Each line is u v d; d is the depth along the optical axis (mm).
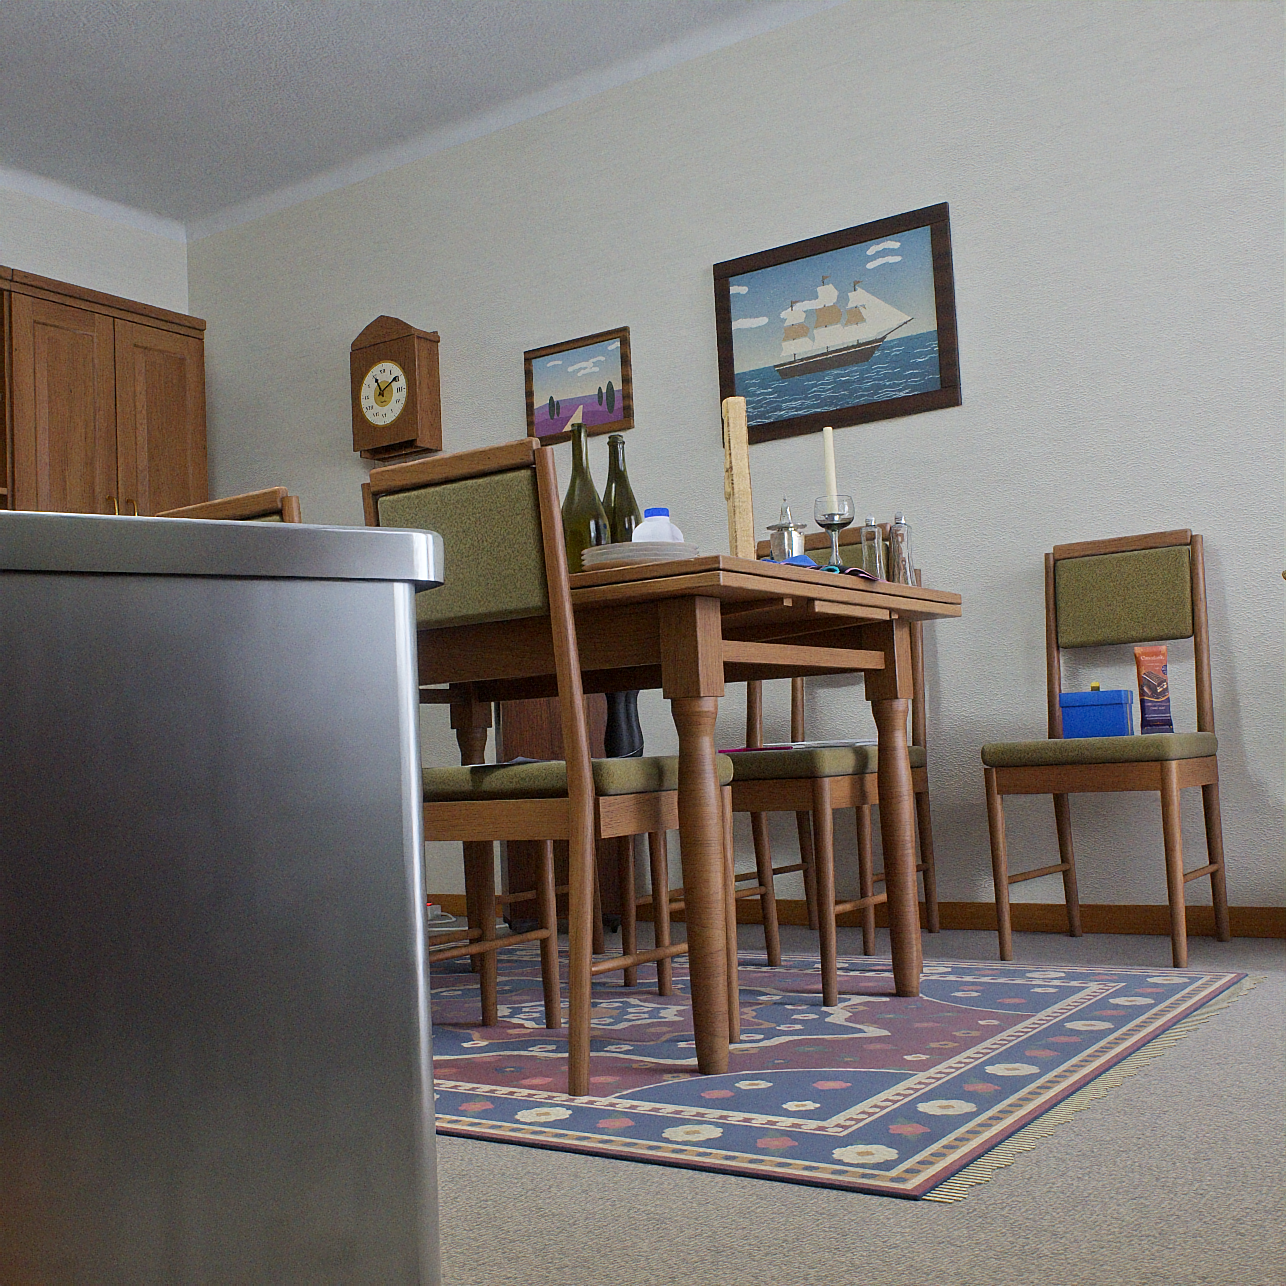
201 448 5088
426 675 2524
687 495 4264
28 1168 895
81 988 921
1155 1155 1666
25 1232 891
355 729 1032
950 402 3793
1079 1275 1308
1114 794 3540
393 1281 1011
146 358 4931
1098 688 3213
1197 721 3329
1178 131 3506
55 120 4623
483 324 4730
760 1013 2653
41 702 923
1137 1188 1549
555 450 4545
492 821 2217
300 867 1002
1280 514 3348
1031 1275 1314
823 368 4013
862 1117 1875
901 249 3893
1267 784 3345
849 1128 1824
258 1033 977
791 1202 1560
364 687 1039
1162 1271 1308
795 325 4067
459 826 2253
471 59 4359
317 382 5158
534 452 2127
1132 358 3550
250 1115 969
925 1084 2038
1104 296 3594
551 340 4569
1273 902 3329
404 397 4735
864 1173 1629
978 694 3742
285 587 1014
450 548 2223
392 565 1048
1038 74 3707
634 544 2248
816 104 4066
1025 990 2755
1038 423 3677
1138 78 3565
